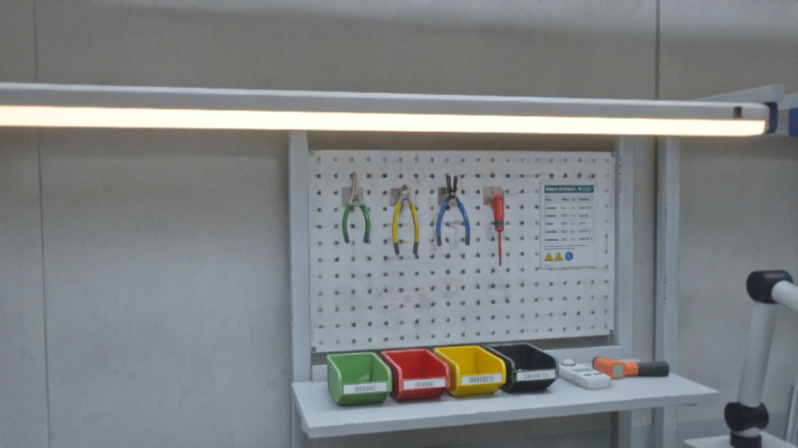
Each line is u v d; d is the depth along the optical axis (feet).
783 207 6.710
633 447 6.438
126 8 5.237
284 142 5.560
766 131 4.436
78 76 5.180
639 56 6.271
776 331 6.756
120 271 5.313
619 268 5.995
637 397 4.918
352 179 5.468
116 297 5.314
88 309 5.271
